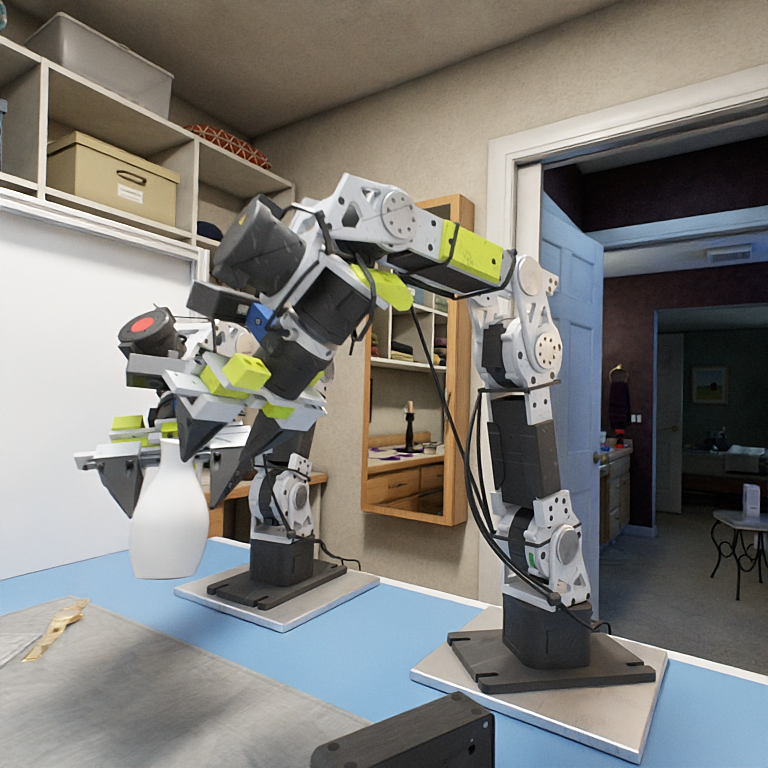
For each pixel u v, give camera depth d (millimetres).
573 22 1742
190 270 1220
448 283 586
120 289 1086
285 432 547
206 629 741
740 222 2489
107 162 1719
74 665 639
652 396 4981
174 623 759
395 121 2117
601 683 601
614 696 580
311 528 909
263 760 481
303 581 872
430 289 599
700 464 6626
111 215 1726
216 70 2061
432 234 508
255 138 2568
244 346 730
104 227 1035
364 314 469
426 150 2032
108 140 1994
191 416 437
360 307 447
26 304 945
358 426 2163
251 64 2016
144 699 572
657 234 2676
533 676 595
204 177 2299
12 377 928
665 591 3556
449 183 1971
